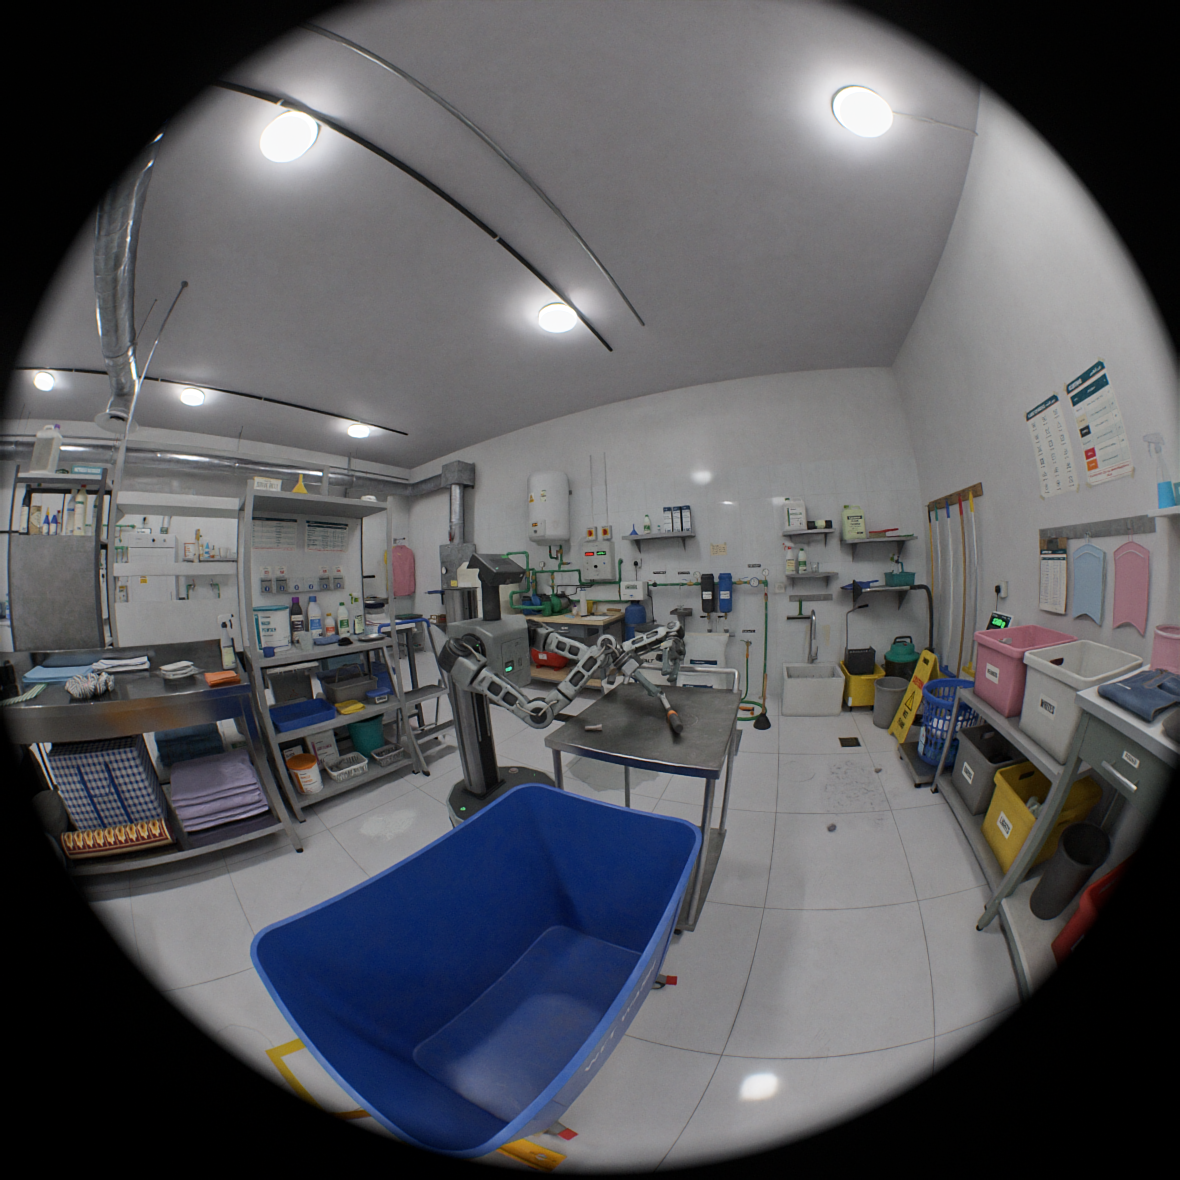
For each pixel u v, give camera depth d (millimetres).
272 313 1243
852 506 2383
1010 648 648
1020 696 583
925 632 2134
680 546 3232
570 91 457
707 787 660
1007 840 325
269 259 835
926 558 2149
